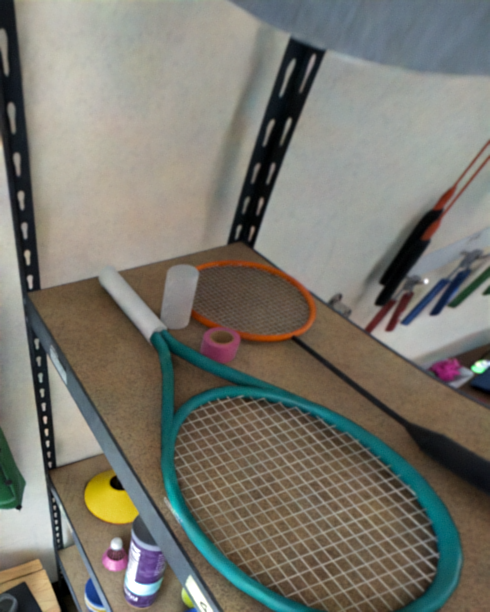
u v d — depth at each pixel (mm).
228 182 799
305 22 205
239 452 523
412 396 583
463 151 967
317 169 851
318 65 678
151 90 672
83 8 606
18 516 1341
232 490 492
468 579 436
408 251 1031
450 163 972
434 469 514
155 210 785
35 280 756
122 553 994
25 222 683
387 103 836
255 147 734
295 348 650
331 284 1069
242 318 699
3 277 778
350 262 1041
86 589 1320
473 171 1010
